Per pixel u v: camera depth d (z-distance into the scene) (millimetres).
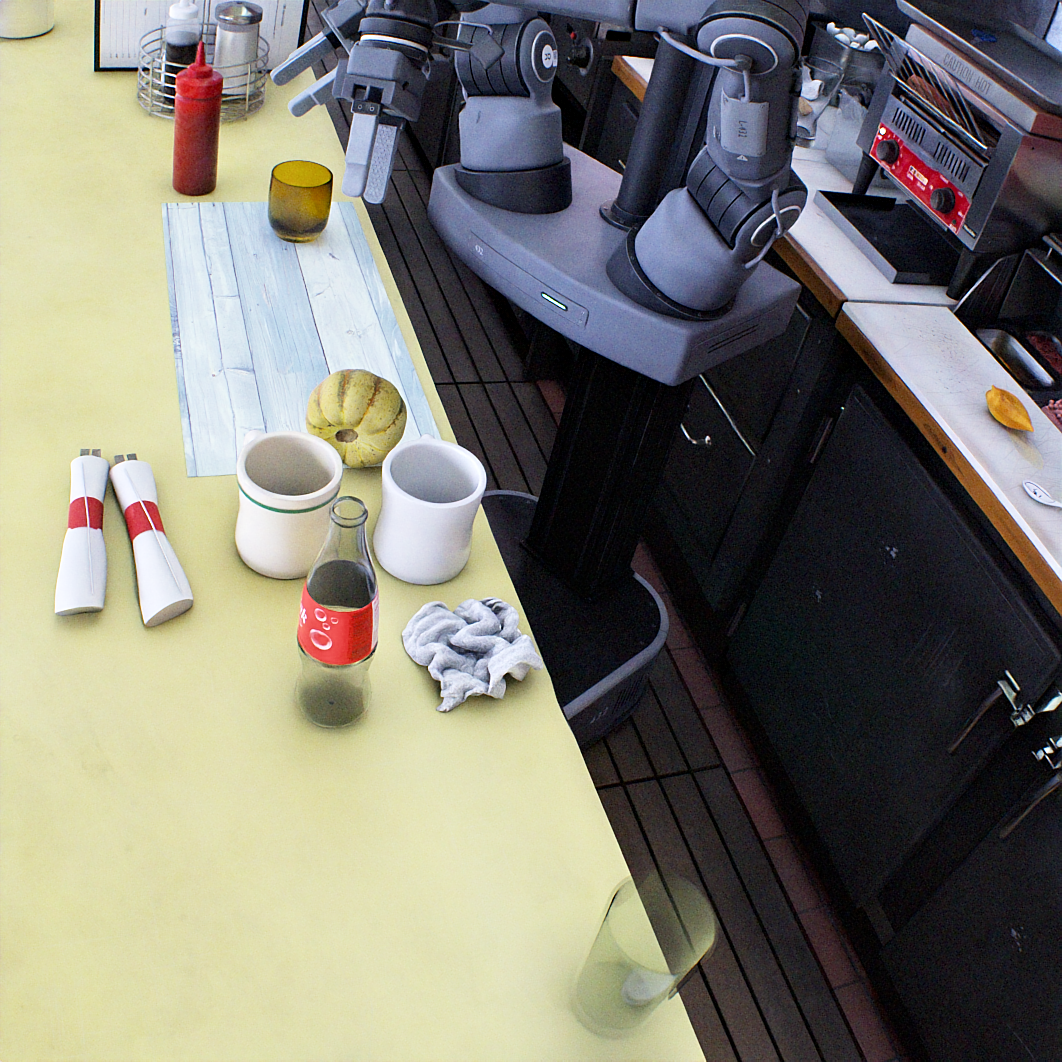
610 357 1344
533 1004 700
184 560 925
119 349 1118
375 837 772
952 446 1412
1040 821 1311
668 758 2061
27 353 1084
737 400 1939
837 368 1721
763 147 1048
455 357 2876
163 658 846
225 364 1133
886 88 1771
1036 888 1316
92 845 715
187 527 954
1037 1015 1304
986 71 1587
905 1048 1671
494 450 2627
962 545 1439
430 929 727
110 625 858
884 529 1598
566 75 2468
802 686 1826
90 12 1837
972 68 1592
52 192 1331
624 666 1874
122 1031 625
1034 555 1282
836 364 1714
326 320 1227
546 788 833
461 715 868
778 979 1753
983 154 1606
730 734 2133
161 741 790
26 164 1375
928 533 1504
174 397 1079
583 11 905
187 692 828
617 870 791
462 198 1420
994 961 1388
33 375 1061
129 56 1631
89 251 1244
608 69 2299
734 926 1817
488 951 723
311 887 731
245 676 851
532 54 1341
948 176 1654
